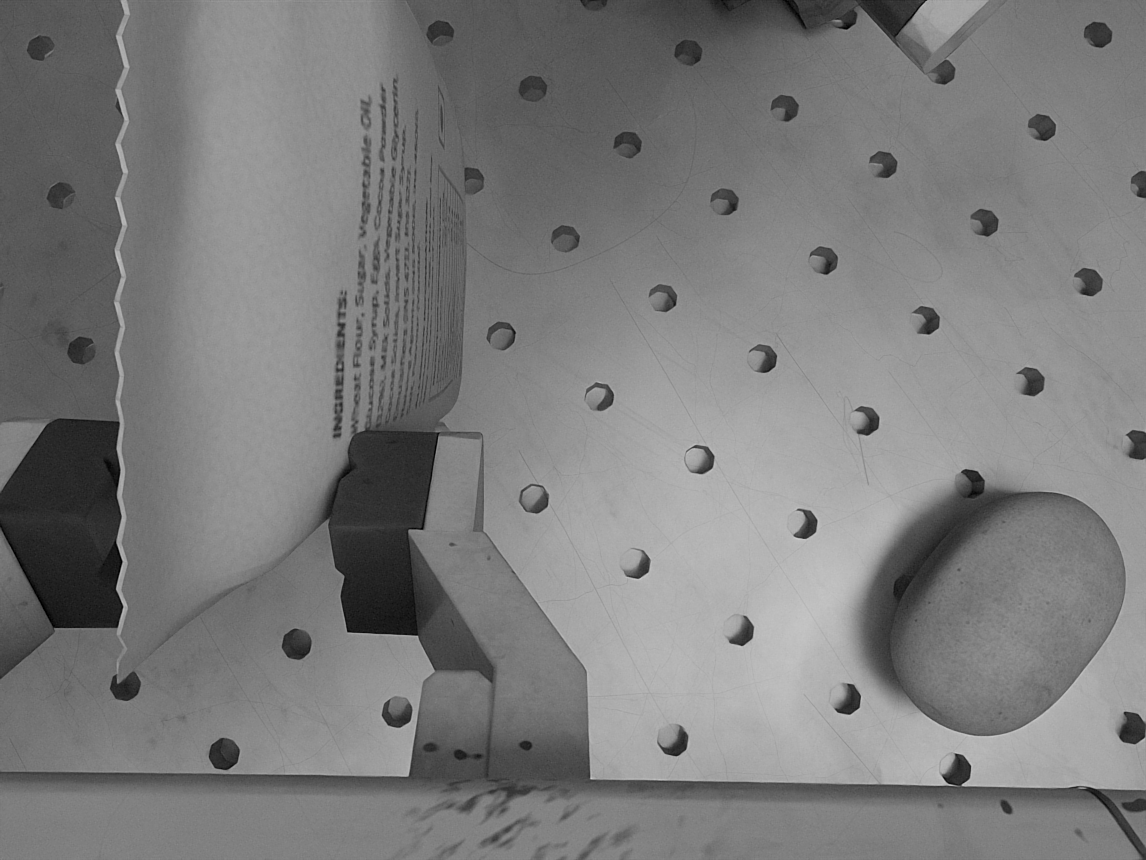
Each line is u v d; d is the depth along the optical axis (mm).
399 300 107
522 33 396
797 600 359
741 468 367
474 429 372
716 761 351
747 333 375
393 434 98
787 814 58
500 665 74
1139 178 388
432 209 127
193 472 77
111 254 385
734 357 374
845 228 381
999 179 383
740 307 377
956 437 367
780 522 364
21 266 385
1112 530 361
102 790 57
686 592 361
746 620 370
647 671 357
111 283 383
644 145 388
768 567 361
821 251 386
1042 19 393
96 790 57
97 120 394
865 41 393
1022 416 368
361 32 92
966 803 60
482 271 381
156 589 73
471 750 68
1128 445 378
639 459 369
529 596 80
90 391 377
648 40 395
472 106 392
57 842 54
